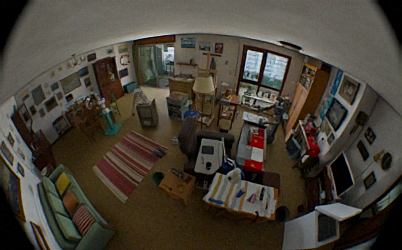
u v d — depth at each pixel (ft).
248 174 6.902
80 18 0.729
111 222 3.915
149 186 6.377
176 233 4.308
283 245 3.097
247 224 4.712
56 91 6.501
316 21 0.809
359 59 0.806
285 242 3.142
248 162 5.994
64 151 6.687
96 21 1.219
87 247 1.365
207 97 15.016
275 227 4.252
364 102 2.316
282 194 5.933
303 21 1.073
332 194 3.100
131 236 3.638
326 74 5.538
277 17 1.437
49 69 4.767
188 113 9.647
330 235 1.504
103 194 5.166
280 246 3.166
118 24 2.144
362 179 1.821
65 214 2.014
